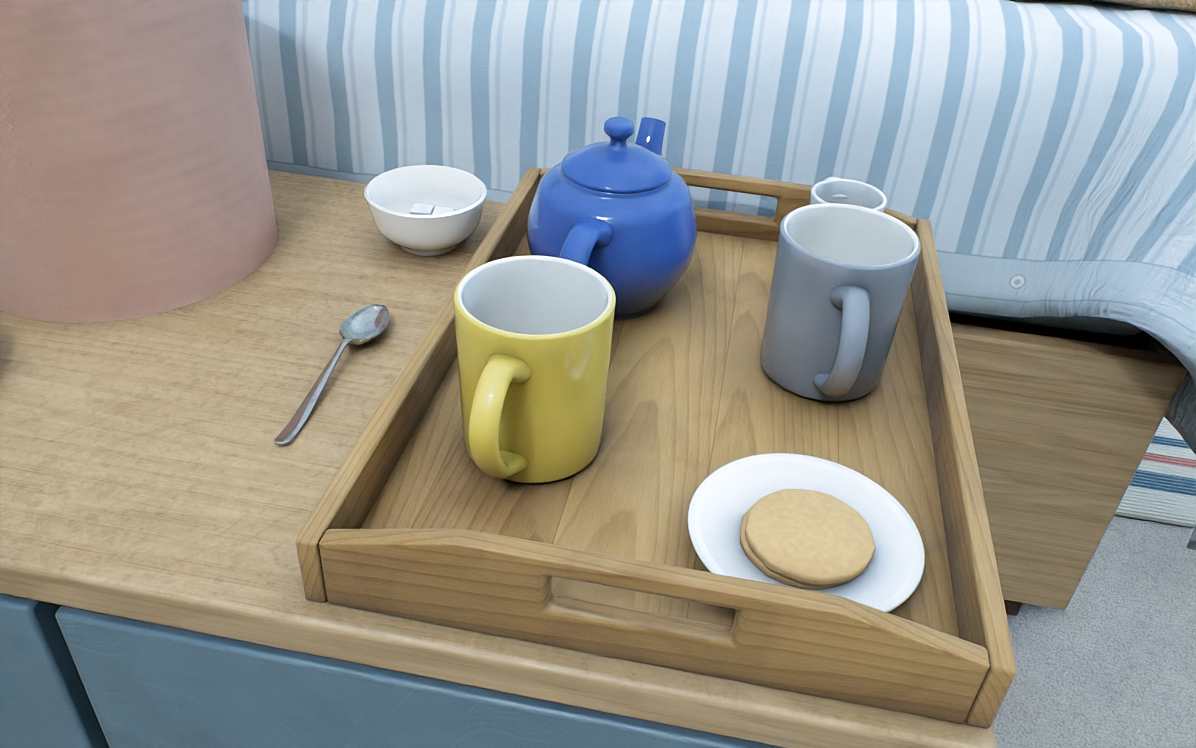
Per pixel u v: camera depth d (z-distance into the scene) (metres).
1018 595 1.003
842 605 0.395
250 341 0.616
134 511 0.490
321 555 0.430
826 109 0.736
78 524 0.480
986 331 0.850
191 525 0.484
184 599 0.448
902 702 0.415
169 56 0.566
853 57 0.726
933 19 0.734
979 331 0.850
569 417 0.486
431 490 0.502
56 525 0.479
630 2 0.751
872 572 0.460
